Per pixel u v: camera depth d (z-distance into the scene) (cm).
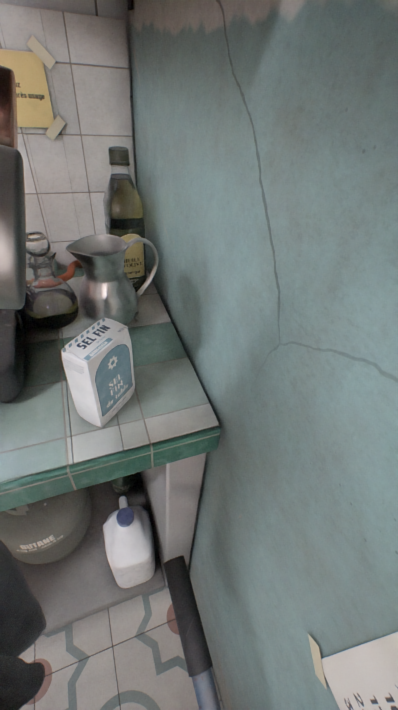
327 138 18.8
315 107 19.2
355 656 24.9
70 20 51.4
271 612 40.5
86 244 50.6
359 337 19.2
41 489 38.9
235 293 34.0
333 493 24.2
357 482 21.6
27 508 80.2
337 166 18.5
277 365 28.6
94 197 69.1
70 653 89.5
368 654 23.4
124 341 39.9
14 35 50.5
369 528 21.3
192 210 41.6
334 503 24.3
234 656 63.3
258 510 38.6
